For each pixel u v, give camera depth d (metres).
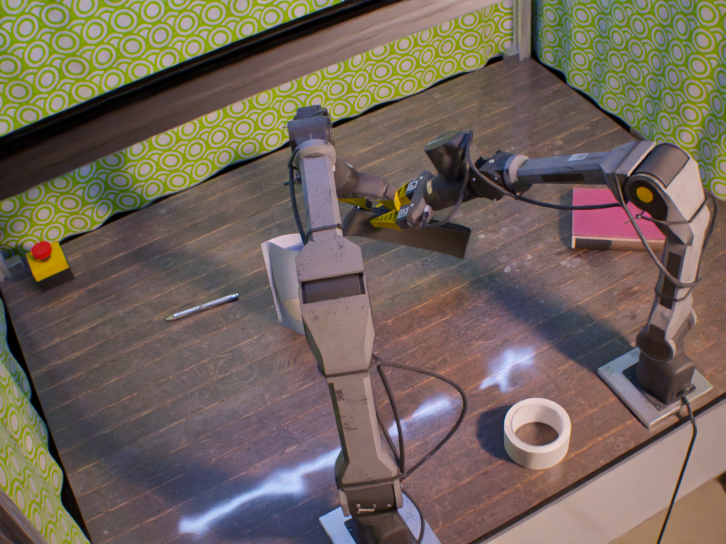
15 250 1.769
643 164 1.132
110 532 1.360
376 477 1.169
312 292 1.066
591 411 1.416
